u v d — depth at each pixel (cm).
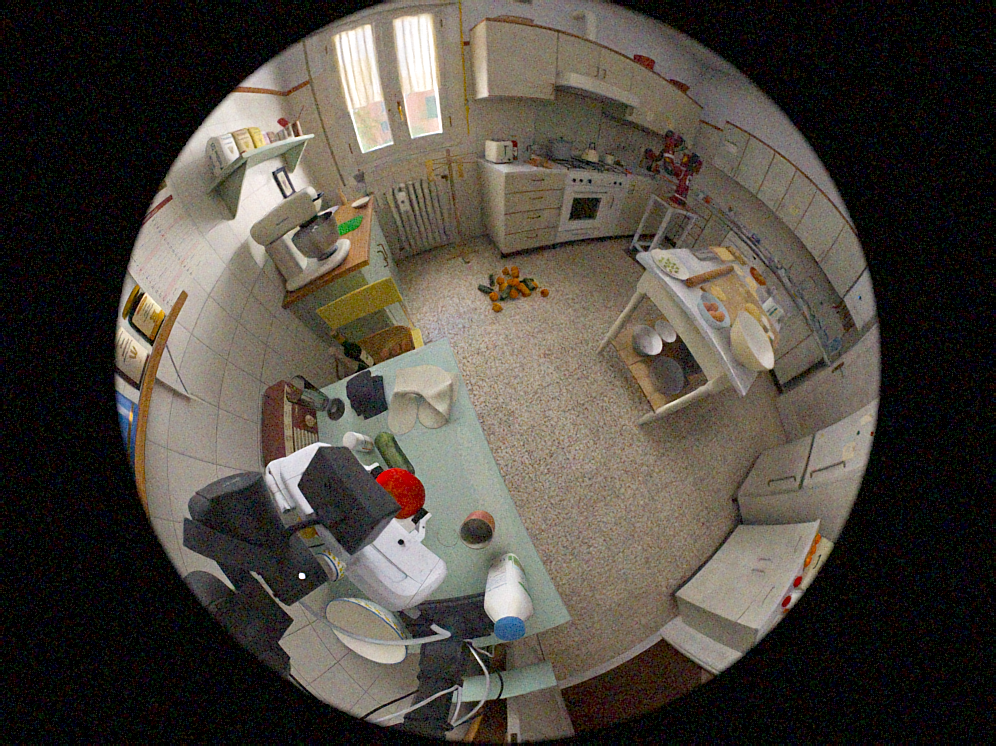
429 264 195.9
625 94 64.0
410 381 59.2
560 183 134.1
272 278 57.1
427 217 164.3
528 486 112.0
